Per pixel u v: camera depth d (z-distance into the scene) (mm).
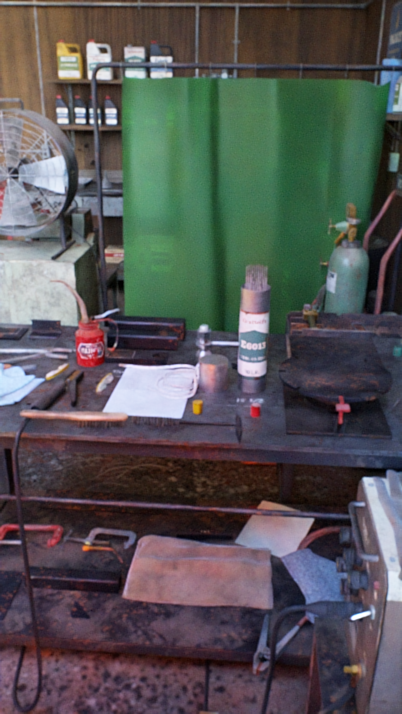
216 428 1597
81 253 3242
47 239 3685
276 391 1797
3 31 5283
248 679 1967
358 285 2802
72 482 2930
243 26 5135
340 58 5173
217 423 1594
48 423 1608
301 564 2130
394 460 1539
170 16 5146
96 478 2963
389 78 3406
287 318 2687
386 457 1538
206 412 1675
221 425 1596
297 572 2100
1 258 3126
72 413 1583
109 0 5134
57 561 2154
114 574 2029
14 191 3152
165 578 2066
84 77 5376
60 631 1878
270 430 1592
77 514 2391
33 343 2104
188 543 2196
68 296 3140
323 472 3036
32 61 5357
